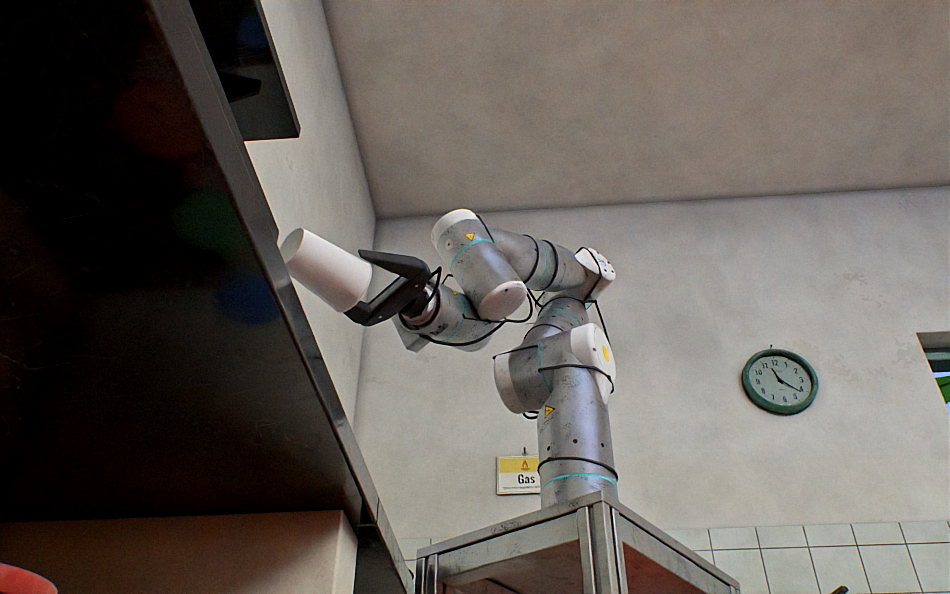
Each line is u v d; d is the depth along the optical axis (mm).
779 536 2538
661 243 3347
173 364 704
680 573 1109
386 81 3001
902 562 2459
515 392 1425
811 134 3203
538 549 1029
